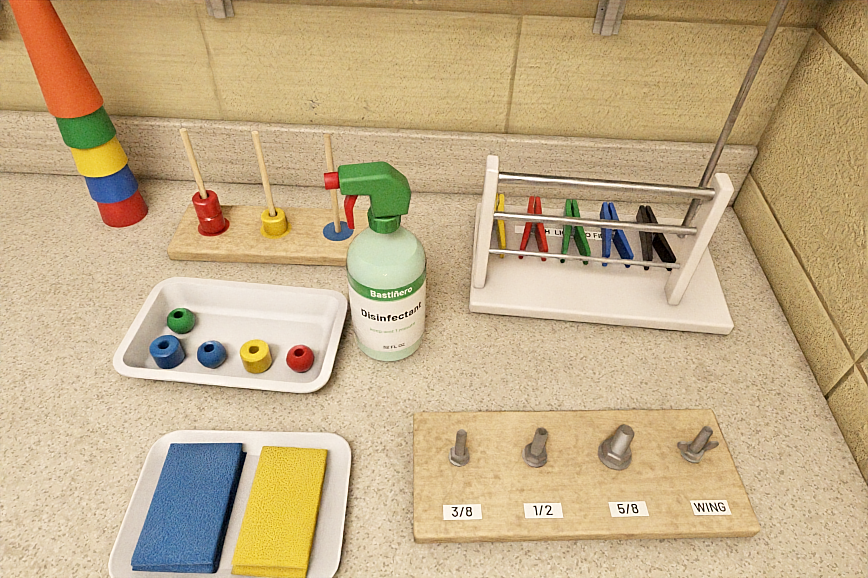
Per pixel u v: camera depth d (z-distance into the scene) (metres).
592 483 0.568
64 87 0.686
